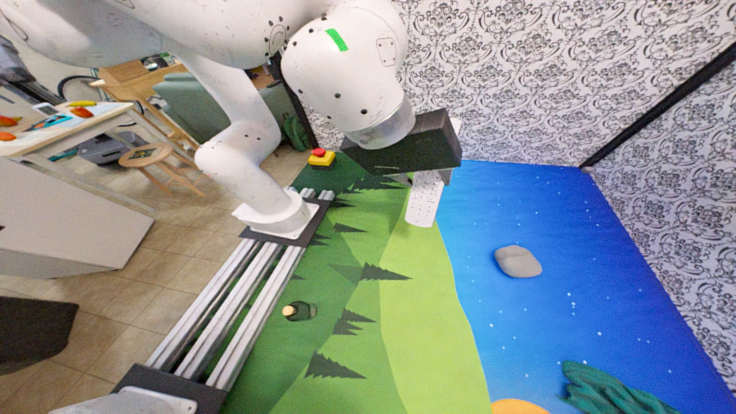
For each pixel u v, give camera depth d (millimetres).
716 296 330
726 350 310
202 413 297
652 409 280
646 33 361
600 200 549
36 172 1004
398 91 182
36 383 916
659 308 374
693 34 352
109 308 1120
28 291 1221
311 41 136
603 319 369
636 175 485
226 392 312
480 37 407
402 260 471
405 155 256
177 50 252
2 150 1007
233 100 326
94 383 902
